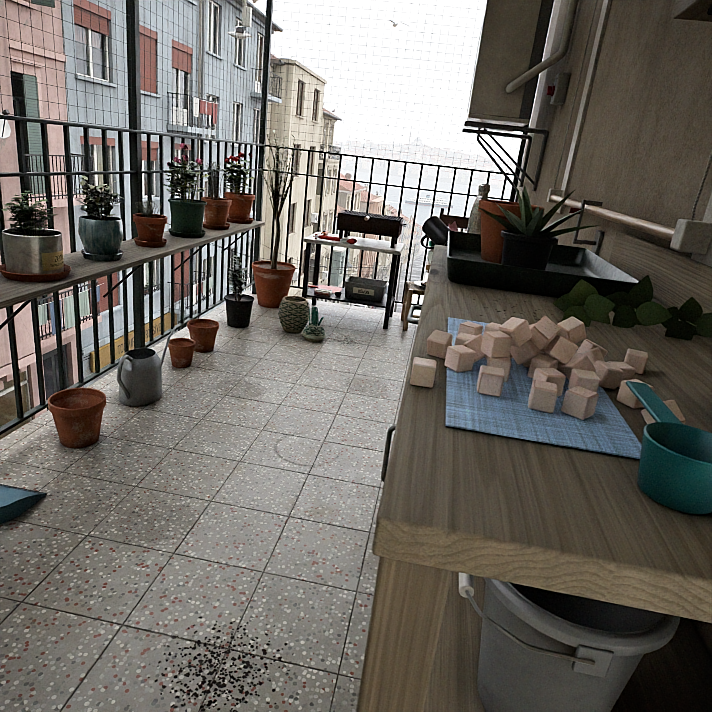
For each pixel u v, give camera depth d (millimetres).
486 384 503
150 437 2054
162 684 1142
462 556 321
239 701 1125
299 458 2031
